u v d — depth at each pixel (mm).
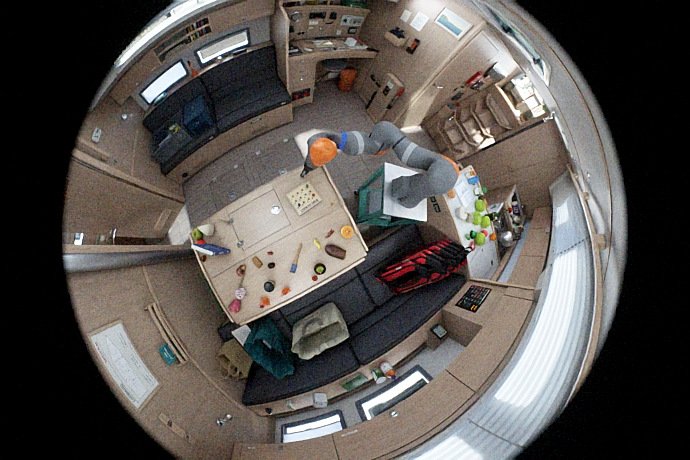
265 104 1233
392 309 1269
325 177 1057
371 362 883
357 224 1840
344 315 1282
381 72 1379
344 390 833
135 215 644
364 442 293
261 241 941
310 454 238
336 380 822
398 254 1426
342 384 819
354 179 1867
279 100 1274
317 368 926
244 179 1580
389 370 801
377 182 1932
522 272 842
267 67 1095
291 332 1179
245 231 919
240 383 806
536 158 998
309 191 1020
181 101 740
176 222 1322
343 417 701
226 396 556
